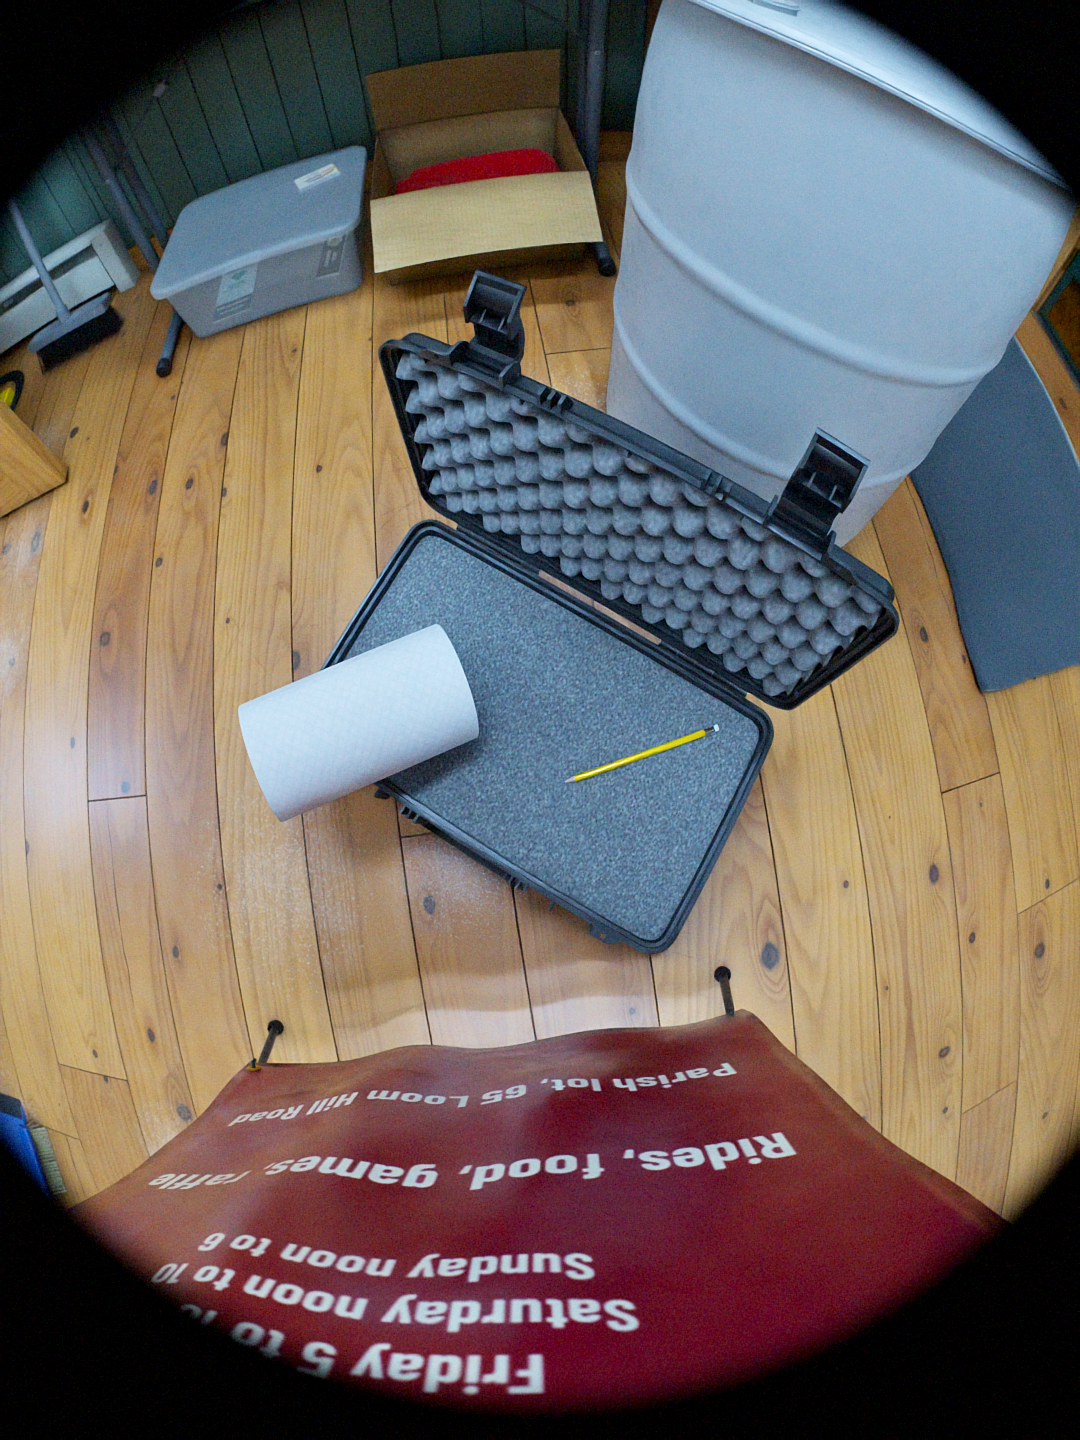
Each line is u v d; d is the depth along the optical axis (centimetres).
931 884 79.3
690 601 63.6
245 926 79.3
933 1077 71.0
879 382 49.1
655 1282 18.2
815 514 44.2
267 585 92.2
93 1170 65.3
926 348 43.5
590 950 78.8
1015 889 78.2
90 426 103.1
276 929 79.3
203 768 85.1
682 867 69.0
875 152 28.9
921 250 34.2
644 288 59.7
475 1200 27.3
